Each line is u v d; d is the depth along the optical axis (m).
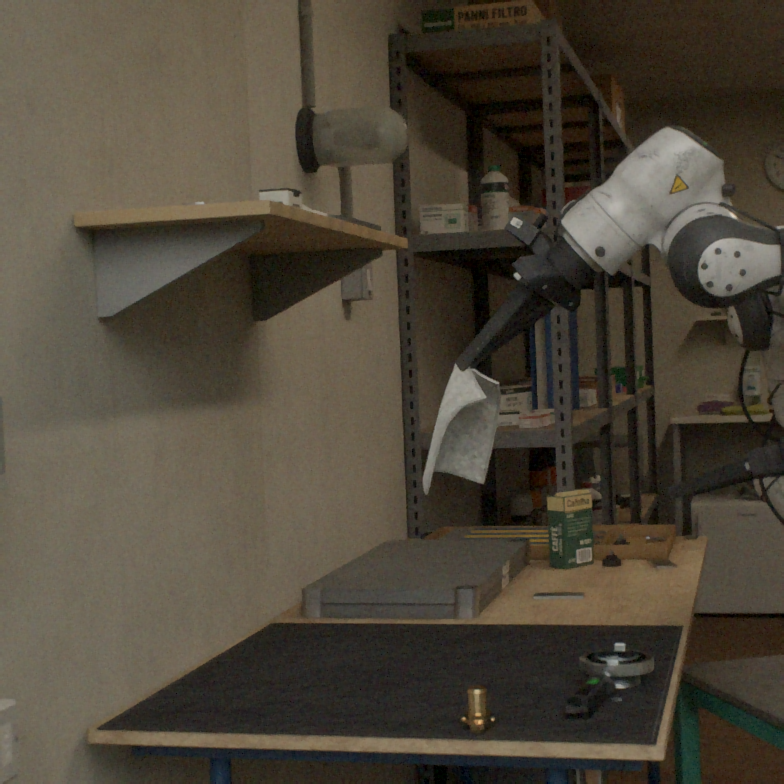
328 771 2.780
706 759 4.256
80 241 1.817
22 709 1.637
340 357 2.951
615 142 5.288
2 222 1.628
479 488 4.394
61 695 1.730
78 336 1.803
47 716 1.694
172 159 2.118
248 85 2.454
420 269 3.698
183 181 2.156
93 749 1.808
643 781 4.069
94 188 1.861
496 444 3.408
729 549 6.364
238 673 2.031
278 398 2.557
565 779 1.720
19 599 1.639
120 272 1.844
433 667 2.019
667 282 6.907
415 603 2.394
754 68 6.138
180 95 2.156
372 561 2.722
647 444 6.961
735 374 6.848
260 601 2.431
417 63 3.700
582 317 7.012
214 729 1.731
